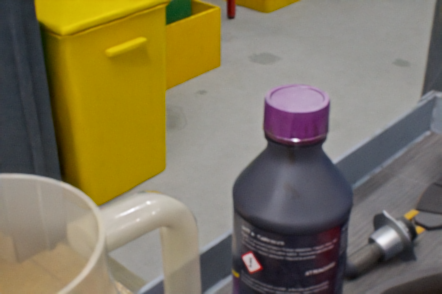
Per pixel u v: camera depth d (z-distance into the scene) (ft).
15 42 4.932
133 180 6.618
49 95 5.921
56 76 5.713
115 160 6.334
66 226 5.963
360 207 1.981
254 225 1.246
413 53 9.401
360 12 10.775
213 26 8.694
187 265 1.589
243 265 1.315
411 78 8.728
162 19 6.117
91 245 5.910
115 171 6.388
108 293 5.418
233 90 8.463
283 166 1.223
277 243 1.236
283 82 8.648
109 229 6.114
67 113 5.836
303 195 1.215
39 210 5.678
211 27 8.673
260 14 10.721
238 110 8.017
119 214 6.303
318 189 1.223
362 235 1.871
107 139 6.159
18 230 5.587
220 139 7.450
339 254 1.293
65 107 5.817
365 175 2.115
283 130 1.186
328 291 1.317
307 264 1.257
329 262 1.277
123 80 6.038
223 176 6.832
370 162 2.112
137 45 5.860
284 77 8.772
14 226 5.543
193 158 7.122
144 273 5.616
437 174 2.125
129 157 6.458
